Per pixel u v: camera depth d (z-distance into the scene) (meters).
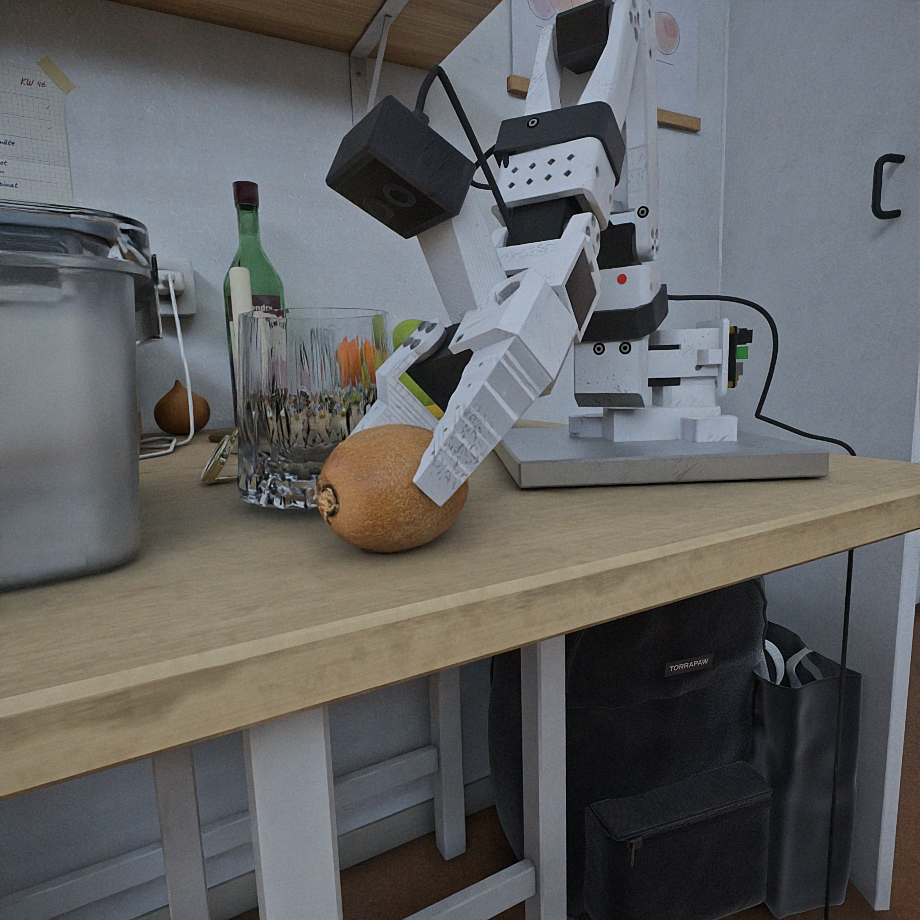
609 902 0.785
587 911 0.844
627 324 0.371
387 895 0.941
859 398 0.855
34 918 0.729
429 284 0.950
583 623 0.218
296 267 0.851
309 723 0.233
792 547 0.274
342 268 0.882
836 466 0.391
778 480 0.353
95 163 0.726
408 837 1.045
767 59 1.049
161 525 0.294
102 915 0.831
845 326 0.878
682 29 1.121
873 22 0.800
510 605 0.202
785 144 1.006
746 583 0.832
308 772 0.235
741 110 1.141
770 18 1.035
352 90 0.854
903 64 0.753
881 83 0.791
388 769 0.939
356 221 0.884
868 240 0.825
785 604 1.060
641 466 0.344
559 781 0.730
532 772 0.729
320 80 0.837
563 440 0.427
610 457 0.345
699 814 0.793
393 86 0.886
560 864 0.748
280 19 0.761
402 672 0.185
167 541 0.266
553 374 0.231
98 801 0.811
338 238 0.874
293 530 0.277
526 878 0.738
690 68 1.142
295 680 0.169
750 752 0.923
